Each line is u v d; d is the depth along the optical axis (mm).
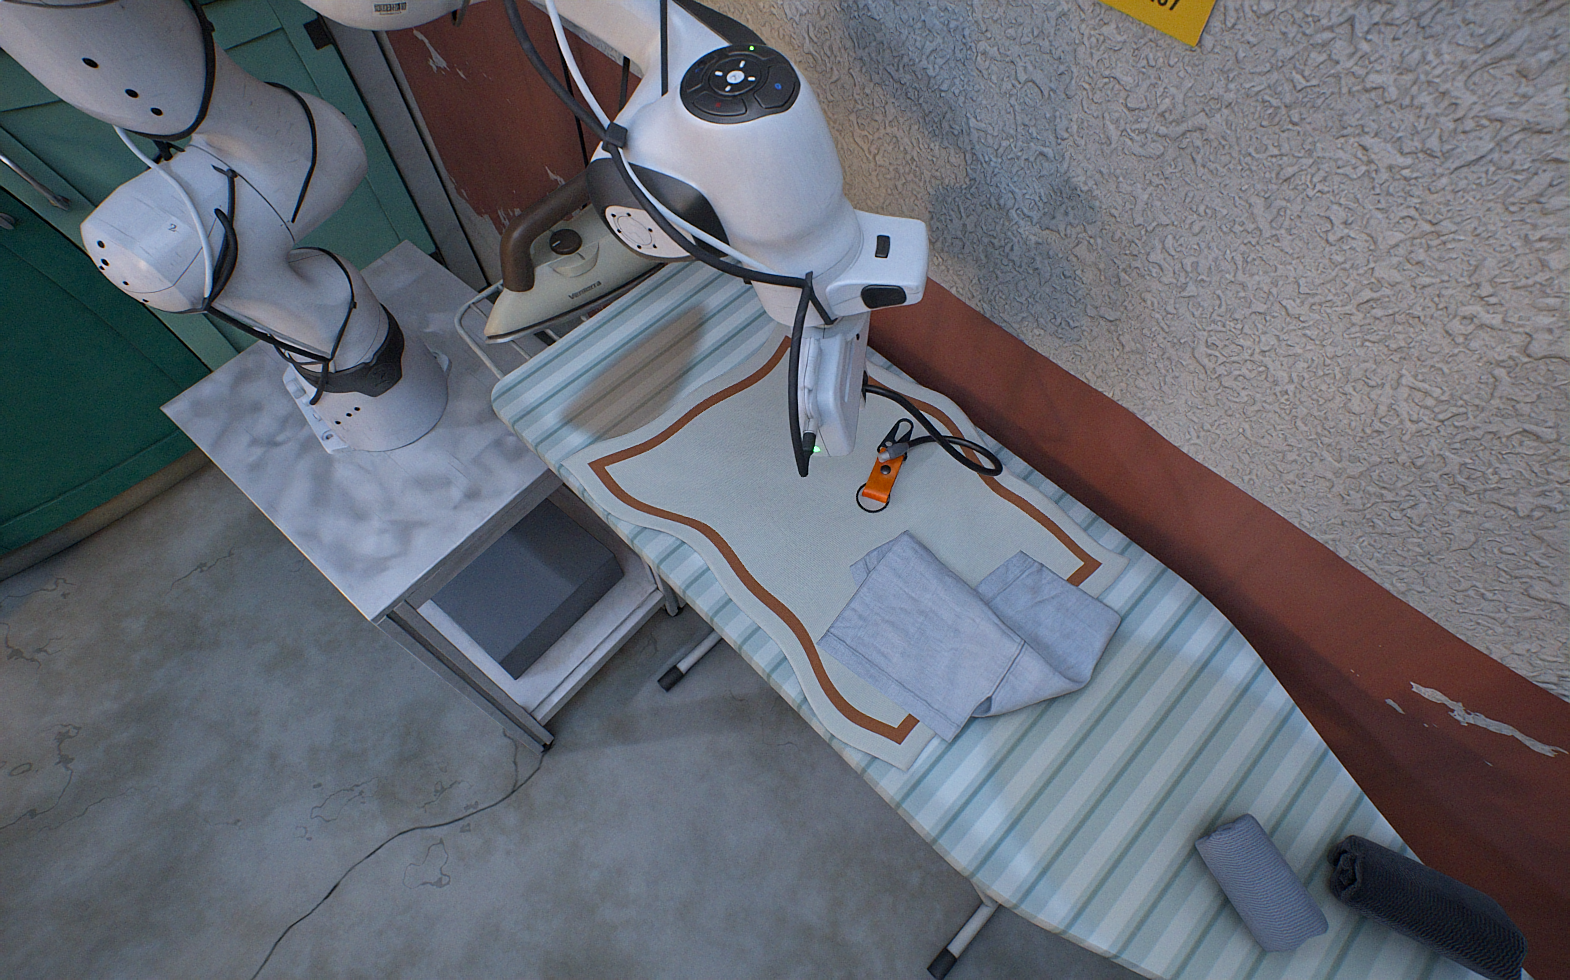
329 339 896
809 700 759
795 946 1424
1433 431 572
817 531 847
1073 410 827
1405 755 800
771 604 808
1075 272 713
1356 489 647
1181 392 713
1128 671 777
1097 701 764
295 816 1526
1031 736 748
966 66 659
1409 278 520
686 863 1487
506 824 1520
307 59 1495
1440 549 628
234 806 1535
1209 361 672
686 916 1446
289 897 1462
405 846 1501
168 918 1453
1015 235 735
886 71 723
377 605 951
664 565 831
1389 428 594
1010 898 687
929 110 716
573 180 933
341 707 1623
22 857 1512
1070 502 864
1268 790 725
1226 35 507
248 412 1080
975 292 820
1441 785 793
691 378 943
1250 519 749
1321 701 837
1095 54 575
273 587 1746
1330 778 730
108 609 1723
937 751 742
